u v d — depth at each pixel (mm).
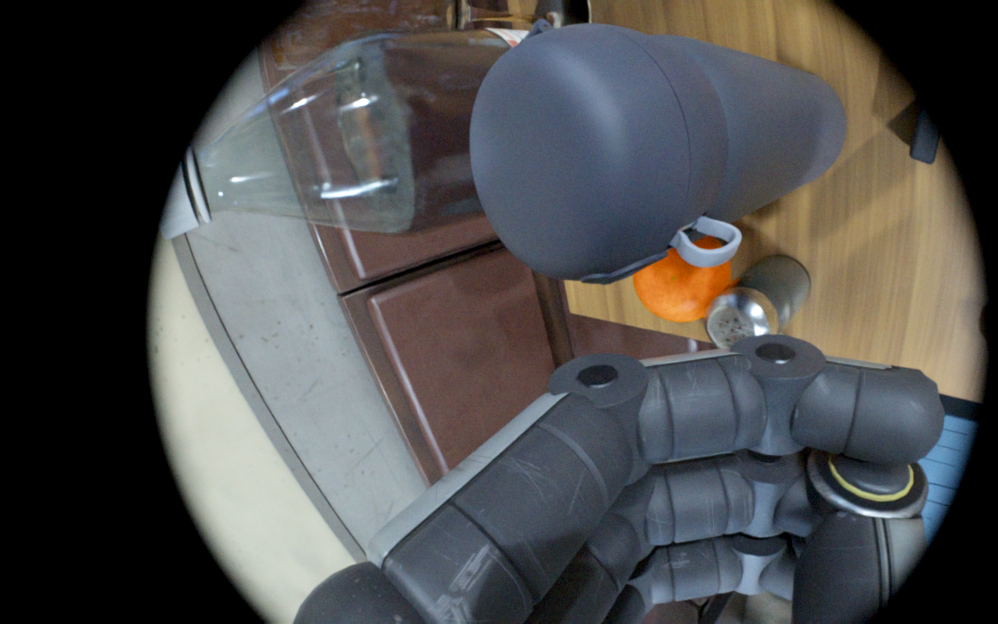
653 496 89
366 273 576
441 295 670
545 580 53
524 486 57
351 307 600
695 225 105
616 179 74
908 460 63
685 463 94
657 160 74
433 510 53
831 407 70
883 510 67
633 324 383
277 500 601
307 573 649
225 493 537
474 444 775
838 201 209
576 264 91
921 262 188
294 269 573
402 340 634
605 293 393
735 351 85
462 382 730
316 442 638
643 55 73
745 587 104
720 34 214
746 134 96
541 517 55
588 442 67
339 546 691
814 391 72
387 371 660
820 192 215
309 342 608
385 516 752
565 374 86
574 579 72
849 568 59
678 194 82
